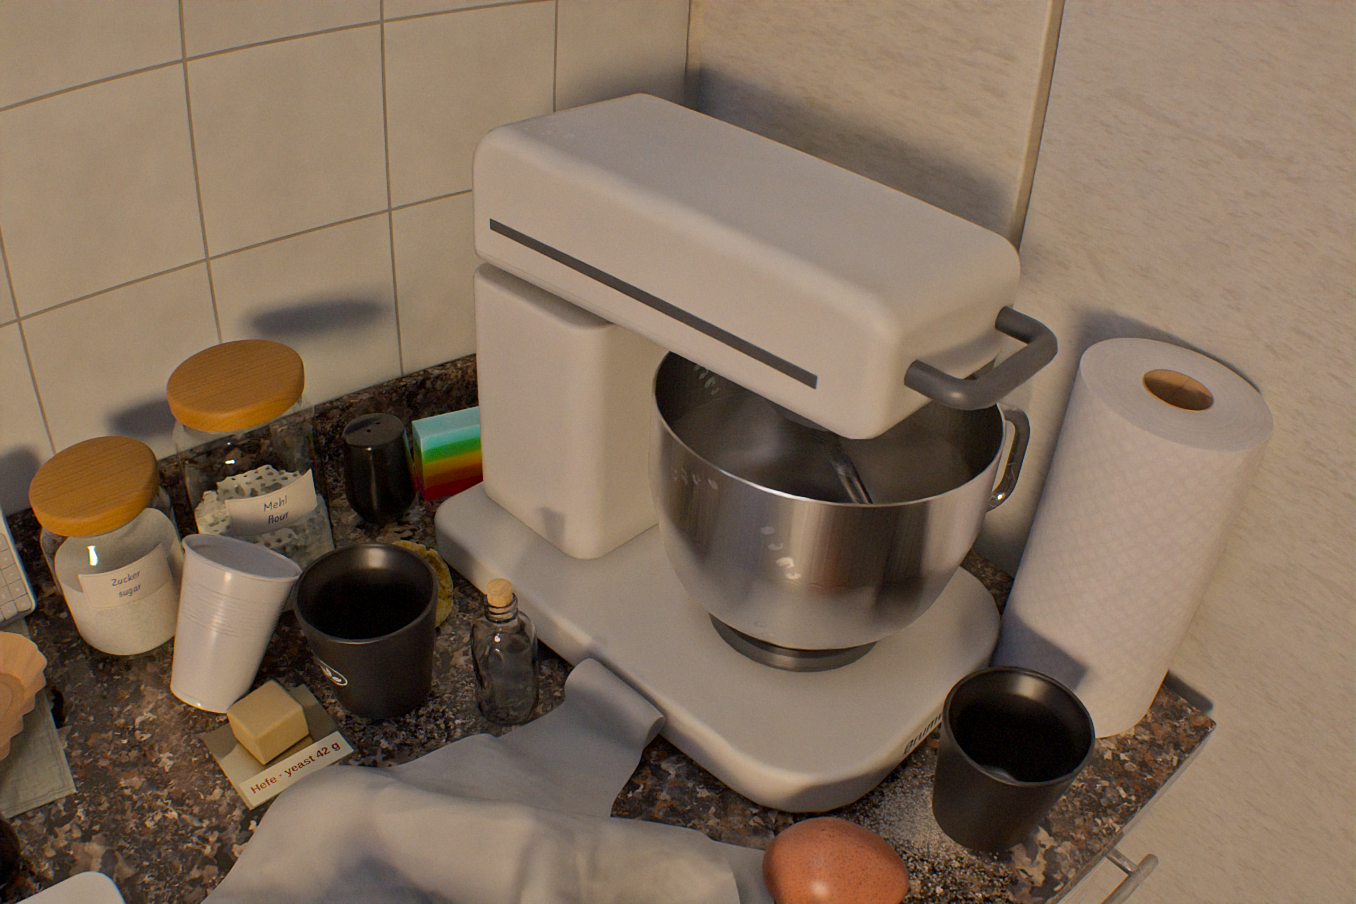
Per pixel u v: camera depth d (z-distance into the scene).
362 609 0.647
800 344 0.489
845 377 0.478
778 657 0.623
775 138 0.865
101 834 0.518
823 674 0.624
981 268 0.507
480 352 0.680
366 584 0.641
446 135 0.774
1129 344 0.602
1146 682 0.614
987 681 0.577
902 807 0.592
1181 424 0.529
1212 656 0.670
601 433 0.645
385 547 0.636
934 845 0.569
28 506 0.678
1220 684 0.670
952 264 0.496
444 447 0.788
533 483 0.695
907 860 0.560
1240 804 0.676
